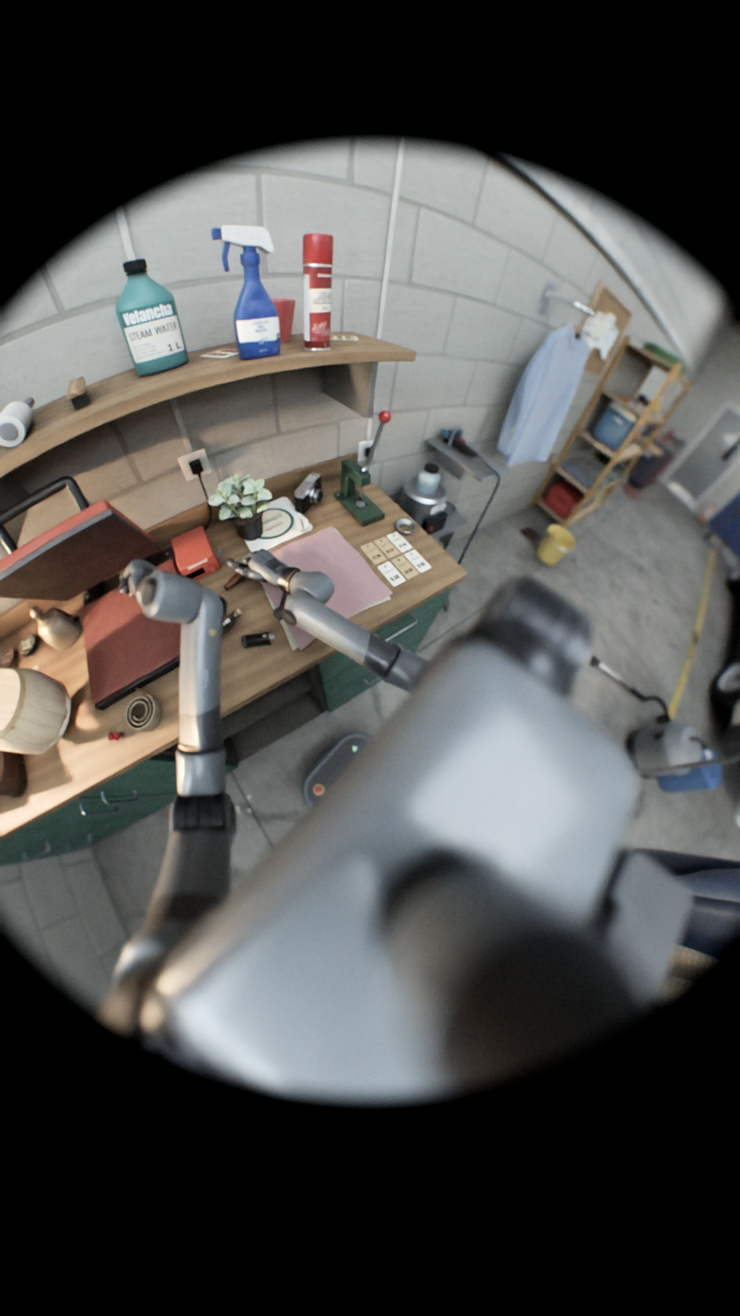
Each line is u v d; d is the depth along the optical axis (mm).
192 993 59
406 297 586
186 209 215
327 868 97
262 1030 54
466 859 97
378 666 535
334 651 707
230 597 739
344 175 258
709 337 1670
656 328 1162
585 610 2035
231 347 461
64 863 720
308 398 740
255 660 661
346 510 953
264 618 719
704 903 297
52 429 256
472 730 132
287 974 70
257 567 620
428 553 889
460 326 742
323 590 599
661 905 98
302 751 1365
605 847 103
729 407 2411
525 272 611
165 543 810
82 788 443
